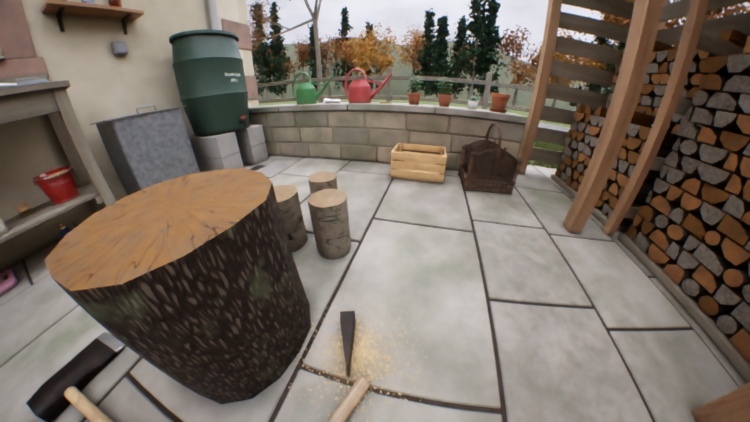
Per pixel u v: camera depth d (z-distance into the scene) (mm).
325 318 595
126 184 1024
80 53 697
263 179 437
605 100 1344
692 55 468
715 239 432
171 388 351
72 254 186
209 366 279
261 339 364
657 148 680
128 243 225
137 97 1109
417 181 1535
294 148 2018
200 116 1349
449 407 390
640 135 811
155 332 209
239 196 364
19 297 386
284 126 1927
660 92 827
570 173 1448
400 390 425
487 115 1483
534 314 589
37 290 441
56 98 503
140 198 348
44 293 443
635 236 819
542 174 1798
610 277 686
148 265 196
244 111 1607
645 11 467
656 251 682
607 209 1046
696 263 492
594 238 928
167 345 226
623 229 962
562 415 334
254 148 1805
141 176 979
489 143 1502
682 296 510
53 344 321
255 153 1828
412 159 1466
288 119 1878
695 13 399
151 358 225
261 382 386
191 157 1308
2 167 446
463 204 1242
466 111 1508
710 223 458
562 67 1339
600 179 816
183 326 234
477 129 1564
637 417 282
